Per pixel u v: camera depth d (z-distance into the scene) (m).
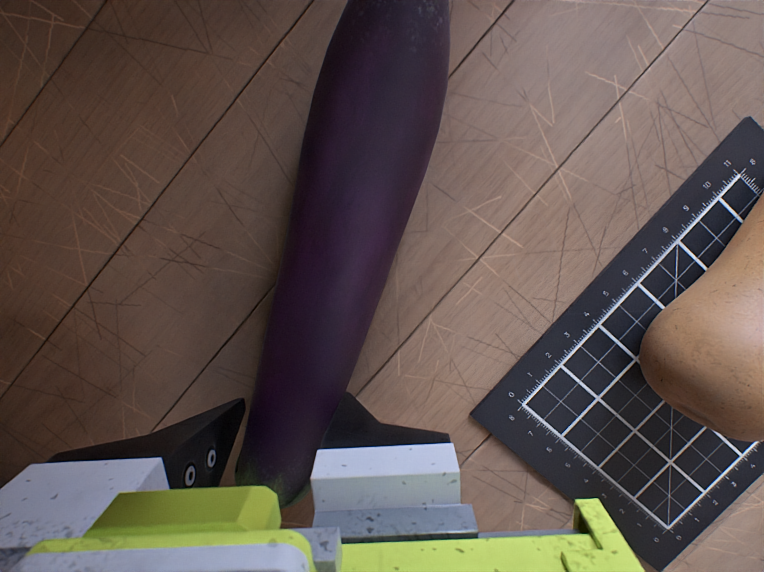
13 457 0.193
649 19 0.174
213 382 0.191
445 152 0.179
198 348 0.188
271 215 0.181
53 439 0.192
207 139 0.175
